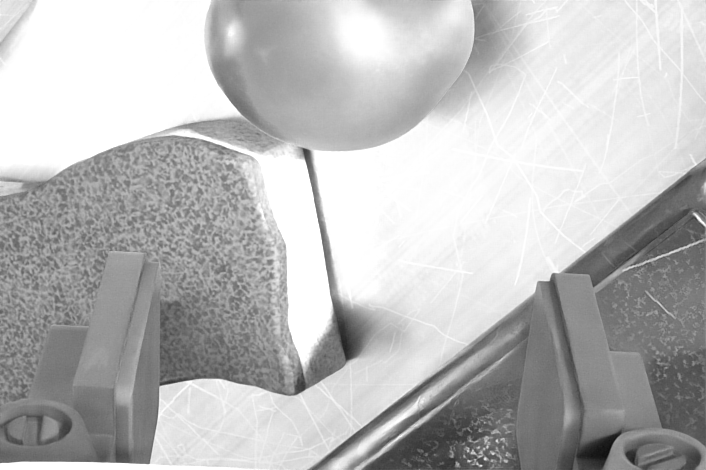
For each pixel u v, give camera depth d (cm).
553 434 22.2
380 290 41.3
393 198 40.4
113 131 43.5
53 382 22.4
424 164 39.8
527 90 38.1
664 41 36.4
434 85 35.9
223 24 35.5
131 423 21.4
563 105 37.8
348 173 40.8
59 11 43.2
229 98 36.8
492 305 40.1
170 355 41.5
